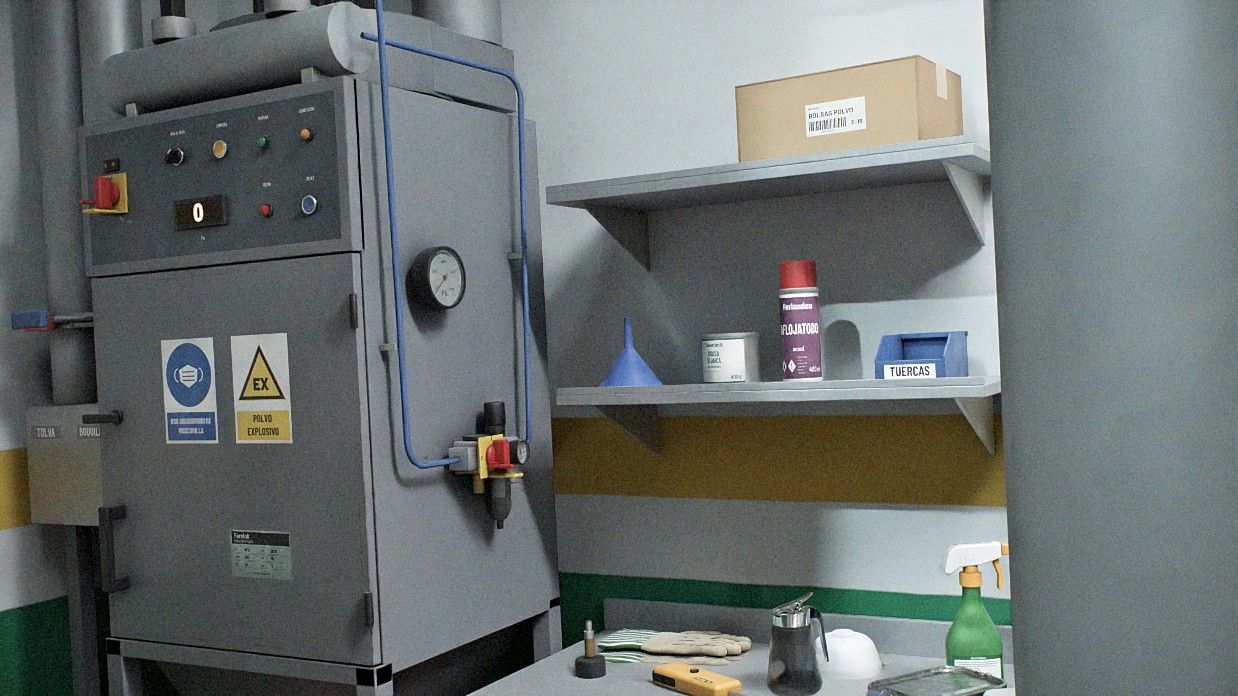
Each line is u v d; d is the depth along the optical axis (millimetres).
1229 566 55
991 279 1956
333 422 1825
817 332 1926
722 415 2194
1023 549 63
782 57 2115
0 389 2273
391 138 1882
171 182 1974
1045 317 61
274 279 1873
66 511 2216
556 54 2337
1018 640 67
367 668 1809
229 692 2050
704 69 2188
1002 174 64
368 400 1816
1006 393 67
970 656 1762
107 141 2045
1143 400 57
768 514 2157
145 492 2031
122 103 2075
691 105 2203
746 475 2175
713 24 2176
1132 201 57
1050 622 62
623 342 2288
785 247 2125
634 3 2252
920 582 2029
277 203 1864
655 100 2238
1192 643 56
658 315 2250
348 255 1799
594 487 2329
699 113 2196
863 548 2075
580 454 2342
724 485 2197
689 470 2230
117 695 2082
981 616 1769
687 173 1913
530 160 2225
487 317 2088
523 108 2140
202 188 1941
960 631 1771
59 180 2251
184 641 1997
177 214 1961
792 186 1962
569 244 2338
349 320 1803
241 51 1911
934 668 1721
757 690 1861
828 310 2091
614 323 2296
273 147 1864
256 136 1880
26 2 2350
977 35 1954
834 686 1862
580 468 2343
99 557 2445
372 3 2297
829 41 2073
